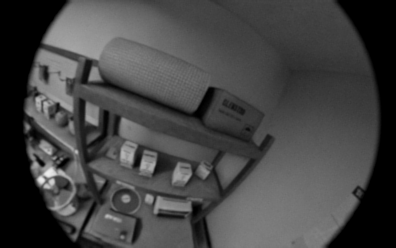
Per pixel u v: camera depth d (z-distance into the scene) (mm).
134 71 253
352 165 150
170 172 520
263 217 428
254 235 389
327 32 173
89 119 480
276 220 350
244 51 530
